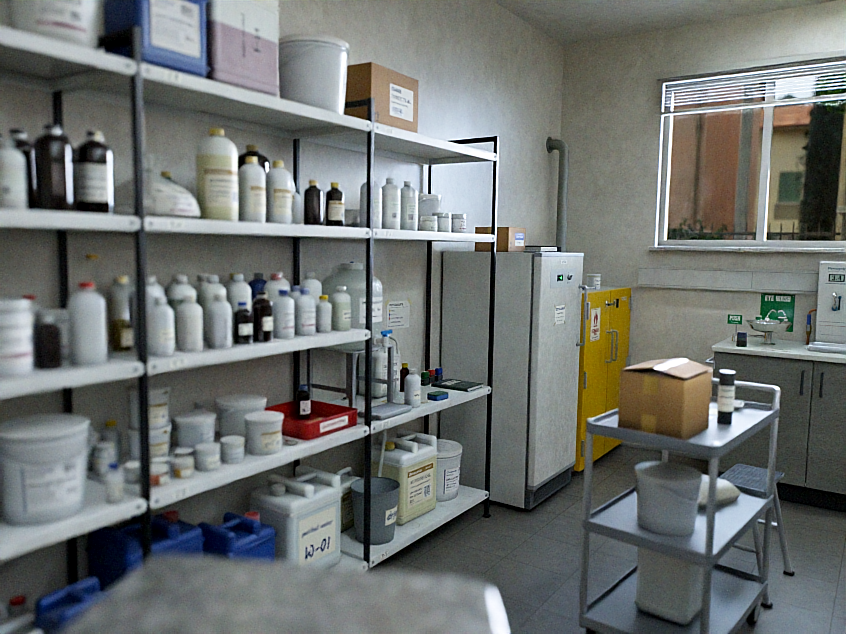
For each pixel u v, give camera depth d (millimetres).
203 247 2642
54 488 1802
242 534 2509
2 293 2058
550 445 3926
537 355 3714
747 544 3482
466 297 3941
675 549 2218
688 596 2411
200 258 2634
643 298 5047
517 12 4540
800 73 4429
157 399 2243
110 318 2253
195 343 2149
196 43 2038
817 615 2814
